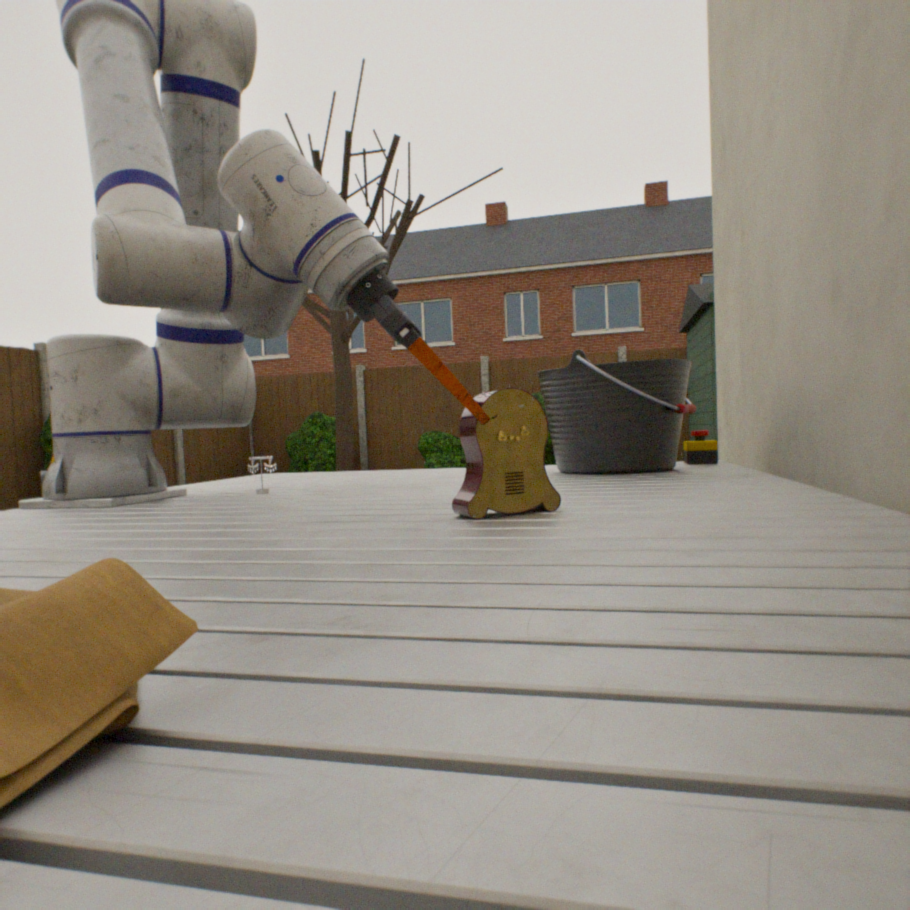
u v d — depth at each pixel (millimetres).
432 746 201
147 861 155
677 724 208
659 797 168
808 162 1114
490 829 158
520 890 136
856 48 897
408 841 154
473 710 225
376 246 701
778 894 132
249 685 257
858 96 895
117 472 1075
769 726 204
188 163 1057
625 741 199
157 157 781
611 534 576
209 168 1069
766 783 174
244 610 371
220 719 227
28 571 520
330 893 144
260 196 676
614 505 782
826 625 300
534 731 208
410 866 145
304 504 953
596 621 322
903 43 761
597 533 584
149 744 220
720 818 158
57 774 193
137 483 1095
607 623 318
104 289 689
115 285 689
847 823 154
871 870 138
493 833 156
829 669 248
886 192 819
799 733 199
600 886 137
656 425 1248
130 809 173
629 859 145
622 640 292
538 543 546
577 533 589
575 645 296
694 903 131
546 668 262
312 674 268
